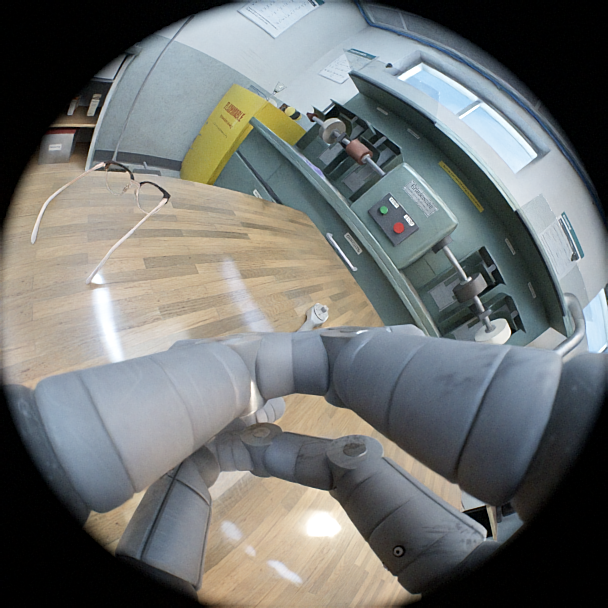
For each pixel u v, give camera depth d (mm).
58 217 105
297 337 64
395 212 678
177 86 696
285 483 163
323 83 1000
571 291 505
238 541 95
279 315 305
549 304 529
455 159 678
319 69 963
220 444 70
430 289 954
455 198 778
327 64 914
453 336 923
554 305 482
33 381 53
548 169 421
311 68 988
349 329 63
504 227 666
